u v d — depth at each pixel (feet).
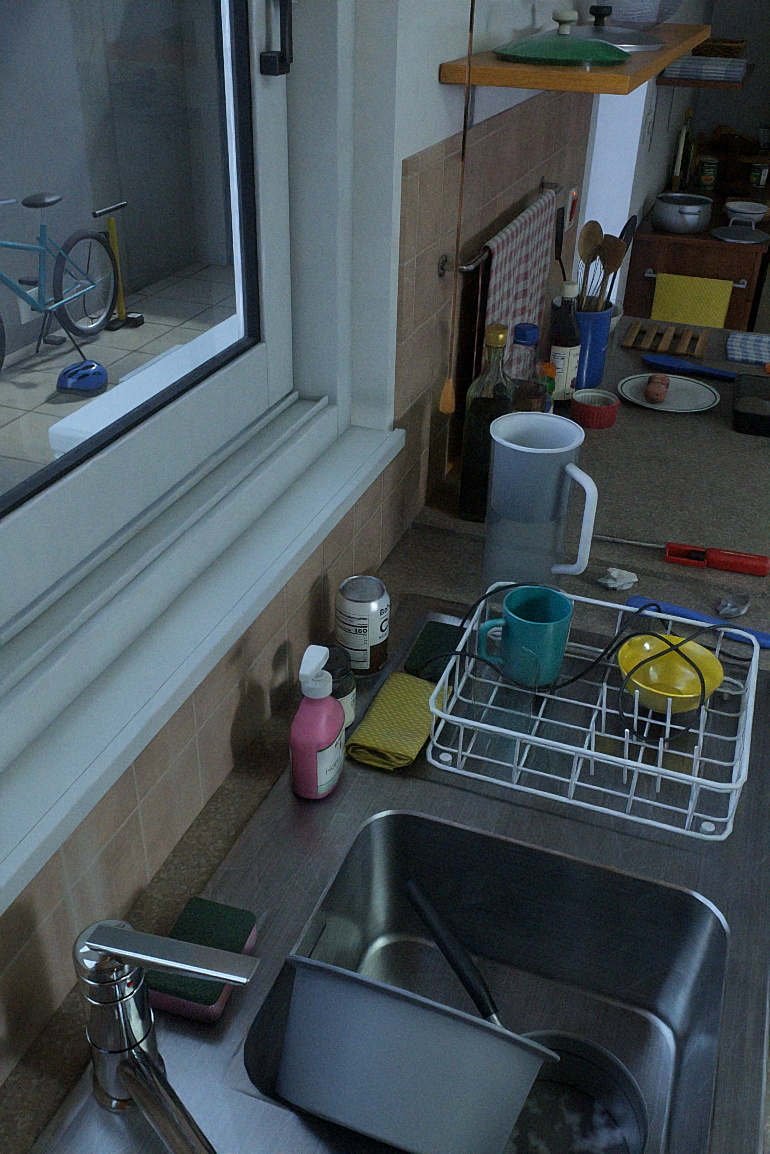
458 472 5.718
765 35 15.299
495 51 4.459
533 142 6.029
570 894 3.378
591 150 8.055
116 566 3.246
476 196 5.109
